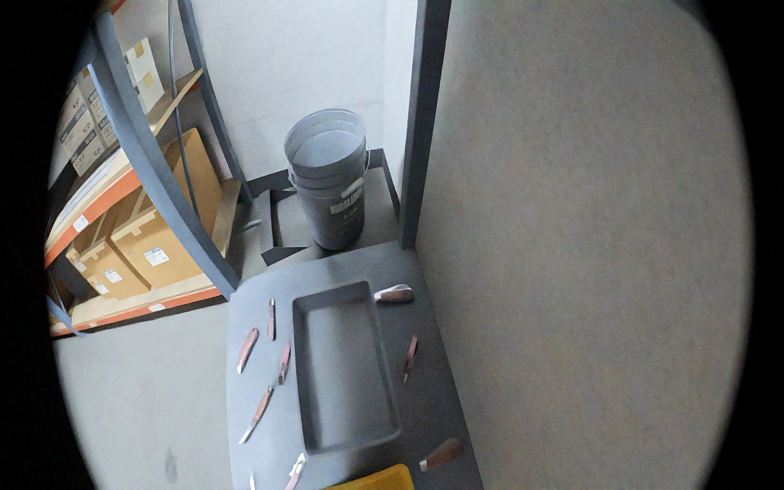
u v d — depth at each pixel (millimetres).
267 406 432
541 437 252
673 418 67
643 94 87
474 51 293
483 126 319
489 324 388
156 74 380
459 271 487
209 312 718
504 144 281
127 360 492
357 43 734
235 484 321
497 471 381
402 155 791
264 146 877
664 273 92
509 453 337
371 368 508
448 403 481
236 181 877
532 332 274
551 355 237
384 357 469
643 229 111
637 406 109
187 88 436
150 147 225
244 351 470
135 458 311
